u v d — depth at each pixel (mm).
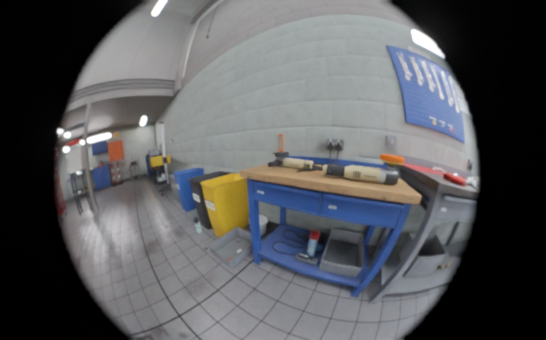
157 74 1827
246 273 869
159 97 2219
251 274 861
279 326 414
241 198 1396
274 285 754
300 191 607
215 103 1625
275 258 869
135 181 3504
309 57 832
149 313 244
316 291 654
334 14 461
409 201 308
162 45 1476
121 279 348
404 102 484
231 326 398
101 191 2066
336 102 846
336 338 231
